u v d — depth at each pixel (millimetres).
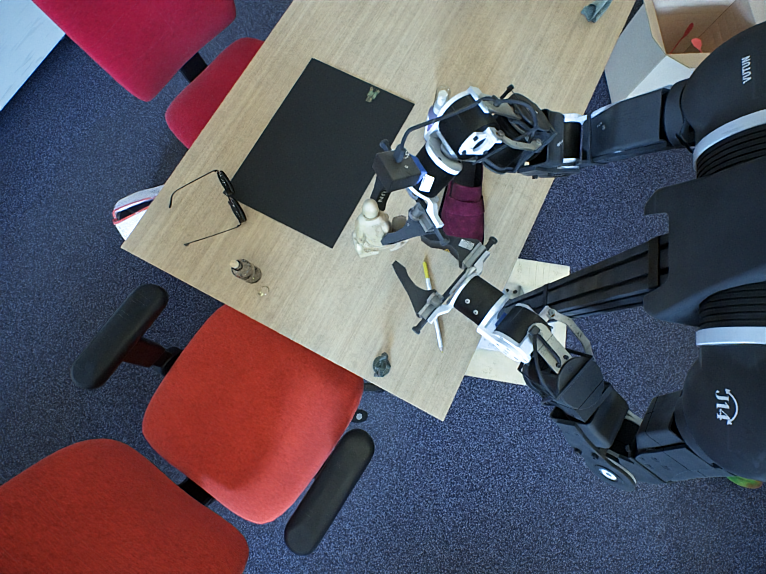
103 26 887
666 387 1414
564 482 1342
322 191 792
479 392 1408
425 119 833
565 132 504
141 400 1397
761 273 266
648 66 1439
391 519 1314
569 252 1527
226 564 660
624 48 1569
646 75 1452
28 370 1418
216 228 776
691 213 336
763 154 293
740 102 317
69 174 1593
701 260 317
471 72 859
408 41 877
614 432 428
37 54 1499
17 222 1546
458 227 716
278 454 861
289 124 826
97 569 551
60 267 1505
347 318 736
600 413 427
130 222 1338
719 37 1530
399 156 389
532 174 517
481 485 1339
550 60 867
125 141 1628
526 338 414
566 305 601
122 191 1577
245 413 882
